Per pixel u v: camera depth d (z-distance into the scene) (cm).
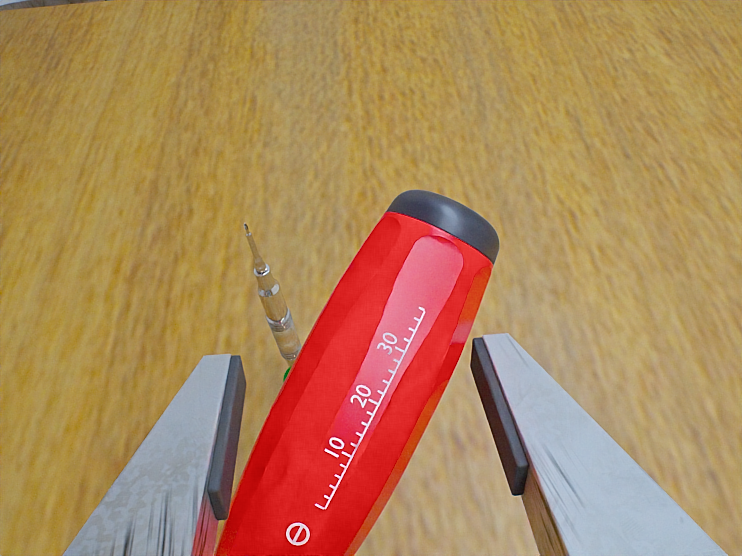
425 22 51.2
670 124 41.6
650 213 37.1
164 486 8.8
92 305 36.2
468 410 30.5
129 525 8.3
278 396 10.8
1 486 29.9
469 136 42.4
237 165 42.4
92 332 35.0
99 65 51.1
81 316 35.7
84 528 8.2
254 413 31.3
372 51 49.2
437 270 10.1
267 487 10.0
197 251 38.0
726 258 34.7
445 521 27.4
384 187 40.1
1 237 40.1
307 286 35.8
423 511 27.8
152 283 36.8
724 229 36.0
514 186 39.3
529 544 26.6
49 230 40.1
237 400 10.9
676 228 36.3
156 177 42.3
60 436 31.3
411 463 29.1
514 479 9.3
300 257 37.1
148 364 33.5
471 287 10.4
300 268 36.6
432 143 42.2
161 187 41.7
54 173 43.4
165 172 42.6
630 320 32.8
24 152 45.1
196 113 46.2
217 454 9.5
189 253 38.0
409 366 9.9
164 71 49.8
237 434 10.6
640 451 28.6
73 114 47.4
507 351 11.2
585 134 41.7
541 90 44.8
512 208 38.2
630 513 8.1
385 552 26.9
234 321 34.7
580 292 34.1
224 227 39.1
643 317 32.9
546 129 42.2
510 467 9.5
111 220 40.2
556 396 10.1
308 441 9.8
